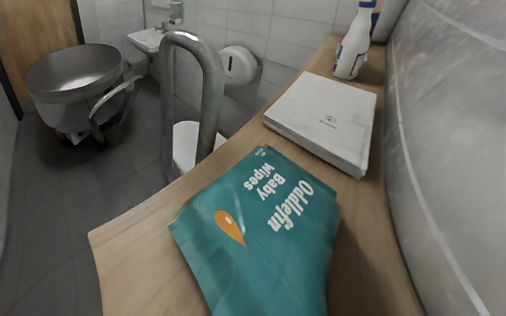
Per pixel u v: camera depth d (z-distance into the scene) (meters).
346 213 0.152
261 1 0.947
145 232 0.171
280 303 0.096
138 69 2.478
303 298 0.098
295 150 0.238
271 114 0.295
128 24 2.219
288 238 0.118
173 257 0.143
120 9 2.112
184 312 0.113
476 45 0.169
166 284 0.125
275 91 0.968
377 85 0.324
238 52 1.054
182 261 0.139
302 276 0.103
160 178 1.144
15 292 0.605
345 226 0.145
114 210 0.954
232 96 1.284
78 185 1.128
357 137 0.206
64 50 1.720
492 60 0.150
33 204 0.975
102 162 1.309
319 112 0.271
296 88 0.349
